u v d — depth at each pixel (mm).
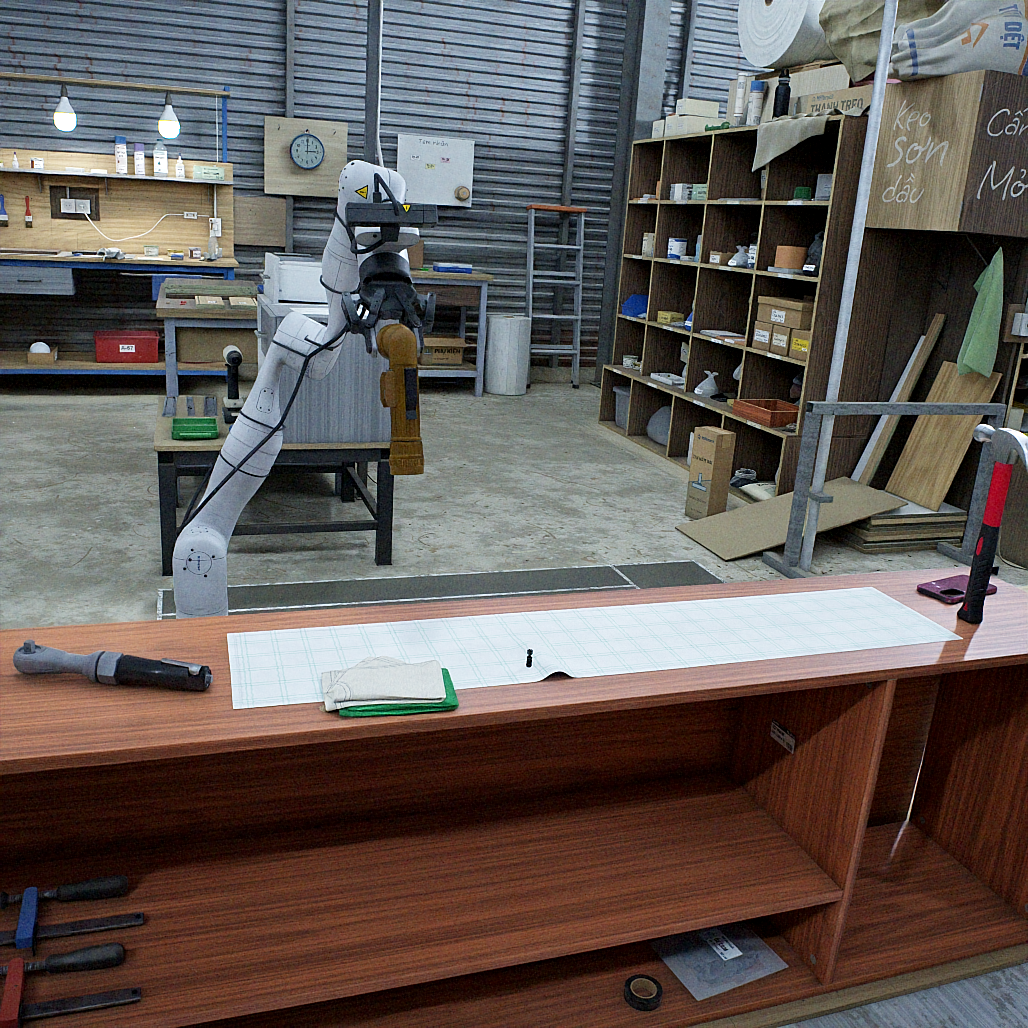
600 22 6972
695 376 5196
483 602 1540
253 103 6434
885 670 1389
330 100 6582
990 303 3650
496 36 6785
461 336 7174
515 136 7036
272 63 6397
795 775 1621
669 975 1566
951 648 1477
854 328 4190
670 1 6689
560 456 5221
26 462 4433
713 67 7362
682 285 5600
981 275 3725
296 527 3302
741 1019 1506
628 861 1549
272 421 1665
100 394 6074
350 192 1449
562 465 5028
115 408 5696
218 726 1121
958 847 1901
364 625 1423
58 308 6428
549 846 1574
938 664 1420
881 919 1726
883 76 3144
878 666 1397
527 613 1506
